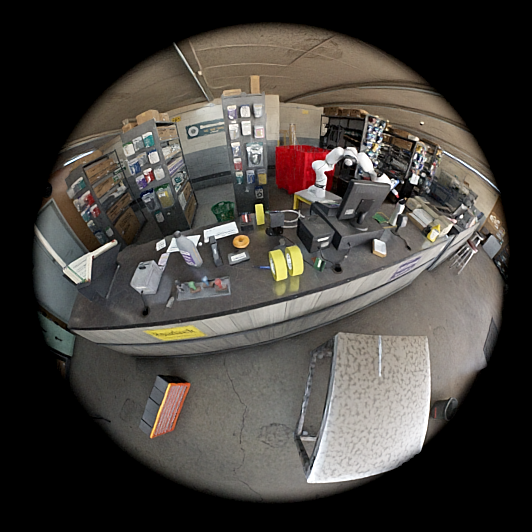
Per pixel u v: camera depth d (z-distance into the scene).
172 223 2.423
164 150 1.596
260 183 2.279
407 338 0.658
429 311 1.434
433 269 1.923
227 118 1.461
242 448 0.706
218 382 1.156
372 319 1.515
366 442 0.315
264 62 0.821
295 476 0.464
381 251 0.803
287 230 1.008
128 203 2.384
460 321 1.161
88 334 0.557
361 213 0.802
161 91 0.943
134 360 1.157
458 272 1.804
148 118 1.049
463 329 1.055
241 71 1.034
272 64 0.877
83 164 0.881
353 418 0.433
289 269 0.754
